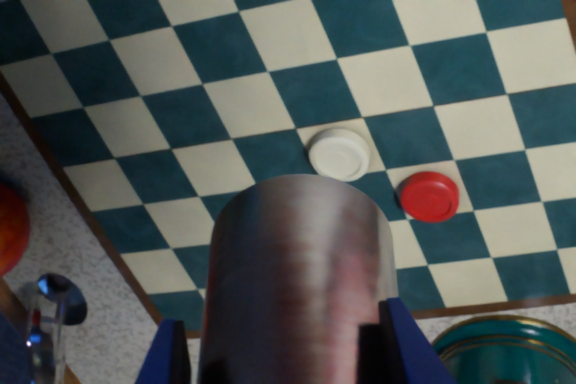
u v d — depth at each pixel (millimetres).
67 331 785
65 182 665
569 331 692
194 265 697
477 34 542
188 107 606
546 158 589
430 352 213
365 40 556
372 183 622
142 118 617
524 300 669
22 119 634
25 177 677
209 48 575
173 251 691
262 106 597
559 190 603
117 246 698
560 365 679
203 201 655
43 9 575
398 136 595
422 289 677
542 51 542
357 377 218
